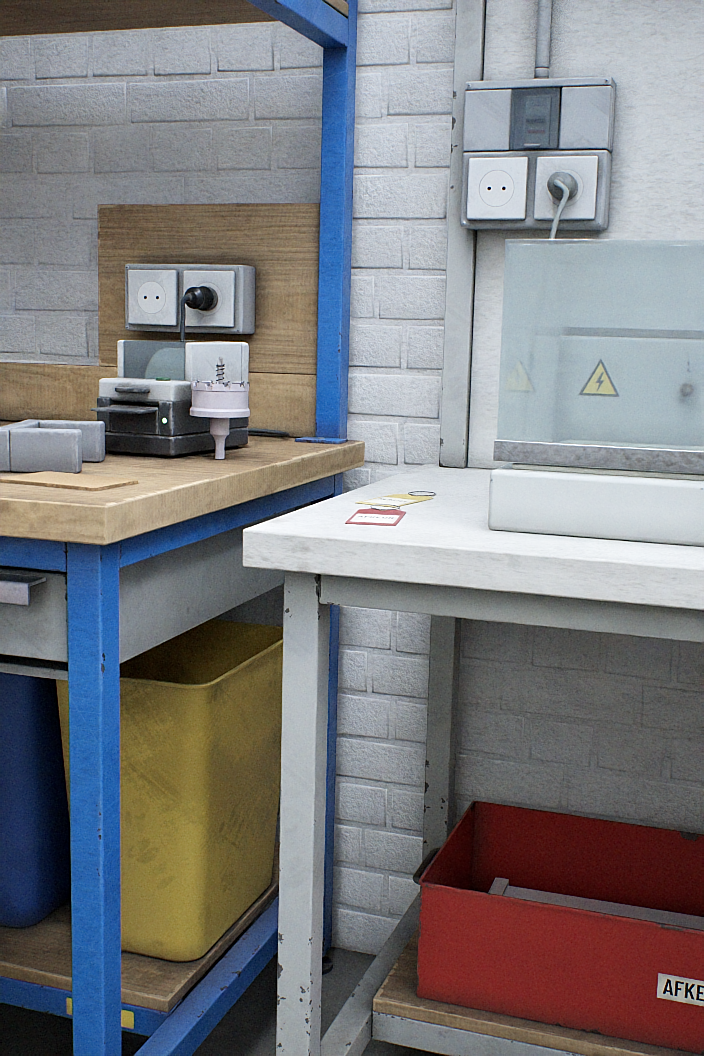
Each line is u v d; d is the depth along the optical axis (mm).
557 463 1289
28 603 1292
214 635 1939
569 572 1173
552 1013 1559
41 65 2077
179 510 1360
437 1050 1593
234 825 1745
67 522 1225
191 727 1605
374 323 1961
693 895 1779
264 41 1947
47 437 1430
